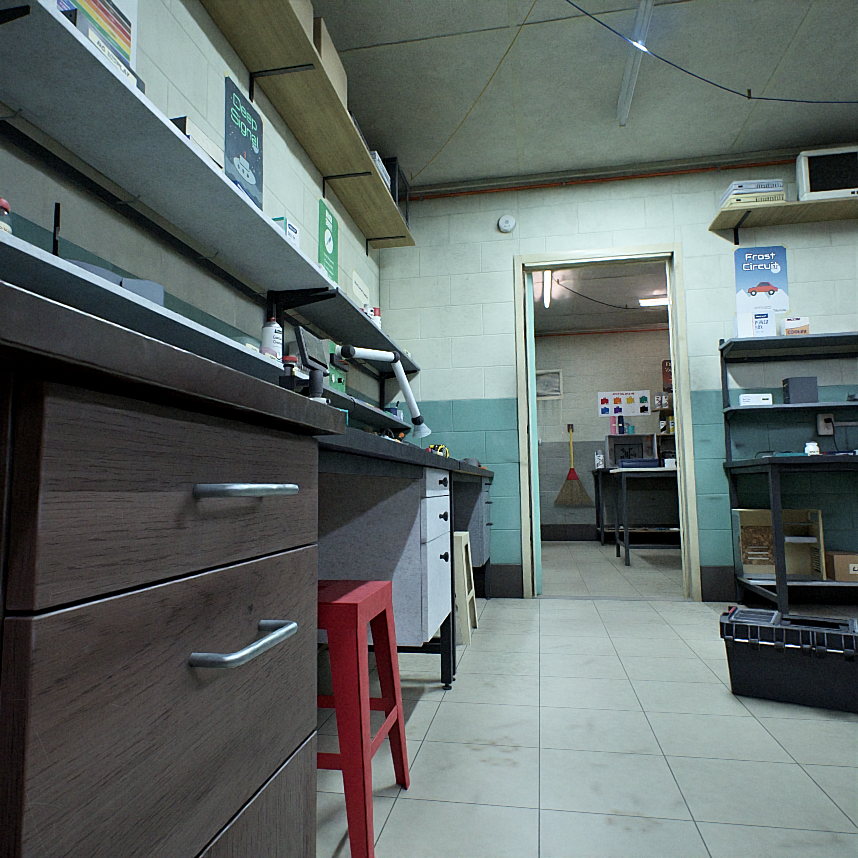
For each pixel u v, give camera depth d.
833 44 2.733
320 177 2.922
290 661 0.606
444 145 3.274
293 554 0.622
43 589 0.309
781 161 3.577
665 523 7.210
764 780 1.368
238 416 0.526
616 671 2.183
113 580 0.360
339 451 1.002
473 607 2.894
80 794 0.330
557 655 2.400
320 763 1.100
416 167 3.735
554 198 3.824
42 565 0.309
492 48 2.730
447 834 1.172
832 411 3.424
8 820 0.295
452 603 2.118
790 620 1.972
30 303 0.275
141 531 0.387
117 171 1.410
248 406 0.479
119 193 1.490
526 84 2.977
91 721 0.339
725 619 1.943
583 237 3.768
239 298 2.079
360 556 1.669
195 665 0.433
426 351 3.878
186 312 1.761
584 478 7.425
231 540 0.498
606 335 7.539
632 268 5.526
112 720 0.356
